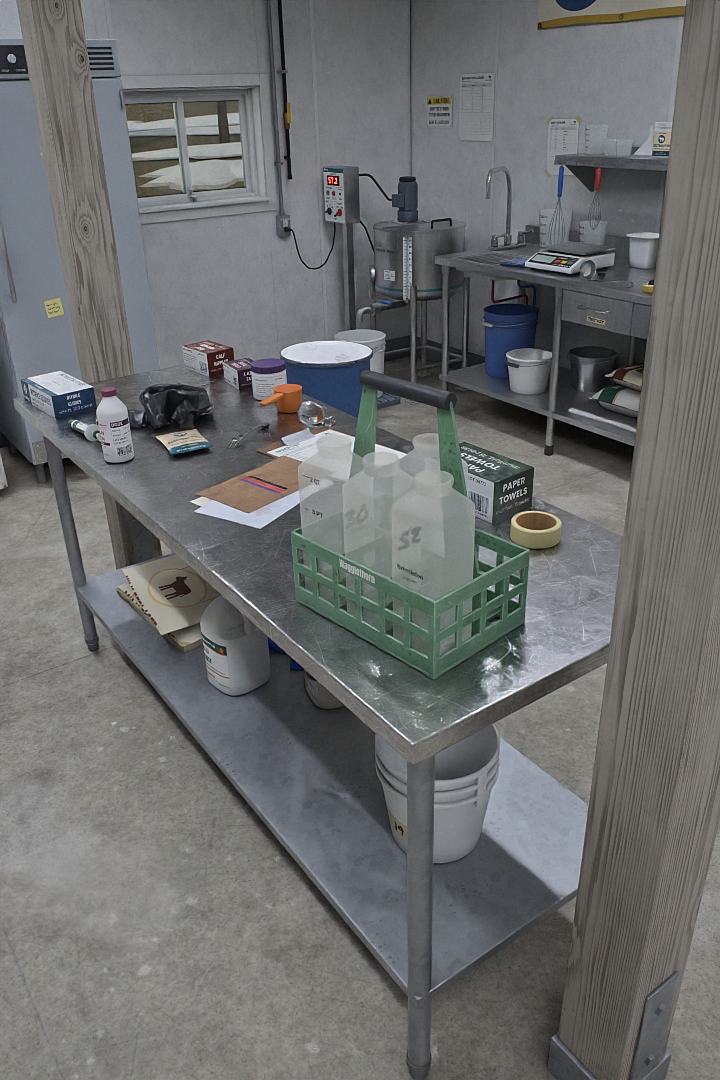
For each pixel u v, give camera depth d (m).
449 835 1.711
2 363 4.087
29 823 2.245
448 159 5.343
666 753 1.149
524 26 4.576
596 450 4.479
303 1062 1.662
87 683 2.790
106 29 4.310
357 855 1.792
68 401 2.395
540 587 1.497
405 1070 1.642
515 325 4.655
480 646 1.327
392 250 4.932
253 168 5.118
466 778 1.629
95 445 2.190
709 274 0.898
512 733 2.513
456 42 5.006
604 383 4.558
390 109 5.406
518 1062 1.649
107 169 3.848
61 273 3.898
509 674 1.275
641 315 3.682
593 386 4.552
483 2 4.755
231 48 4.702
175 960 1.872
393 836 1.823
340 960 1.861
